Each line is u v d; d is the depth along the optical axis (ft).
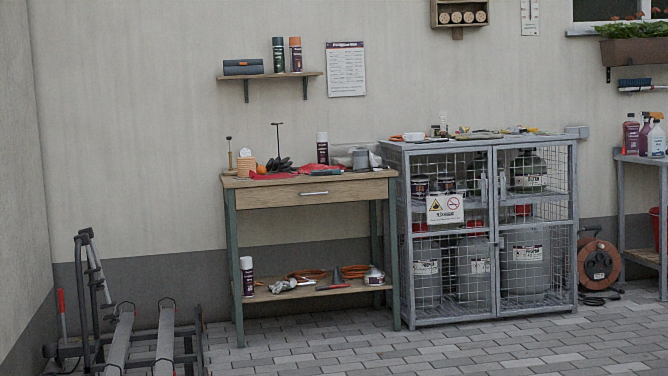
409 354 12.440
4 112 11.159
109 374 10.857
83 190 14.010
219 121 14.313
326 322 14.356
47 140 13.799
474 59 15.071
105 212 14.125
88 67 13.785
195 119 14.229
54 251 14.040
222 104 14.288
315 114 14.625
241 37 14.212
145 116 14.061
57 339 14.036
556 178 14.432
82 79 13.789
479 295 14.091
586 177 15.790
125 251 14.271
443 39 14.912
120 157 14.063
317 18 14.426
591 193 15.851
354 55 14.588
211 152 14.351
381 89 14.802
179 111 14.161
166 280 14.469
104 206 14.110
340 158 14.092
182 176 14.304
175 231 14.396
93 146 13.955
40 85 13.672
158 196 14.266
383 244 15.048
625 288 15.635
